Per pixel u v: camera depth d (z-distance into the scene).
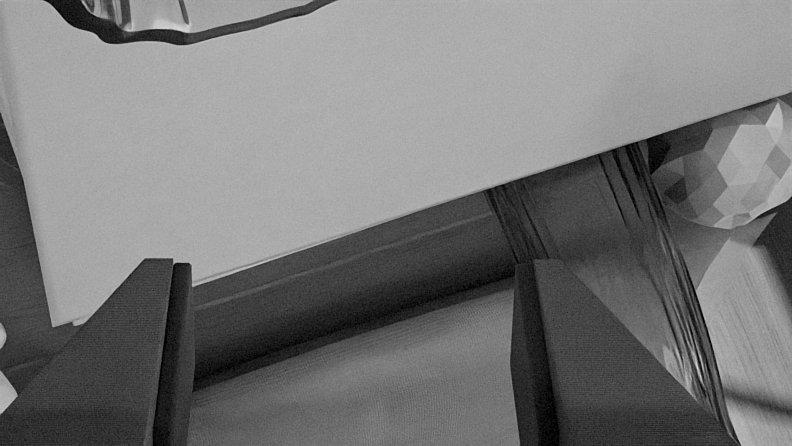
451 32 0.819
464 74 0.865
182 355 0.222
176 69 0.759
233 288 1.112
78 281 0.928
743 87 1.013
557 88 0.921
